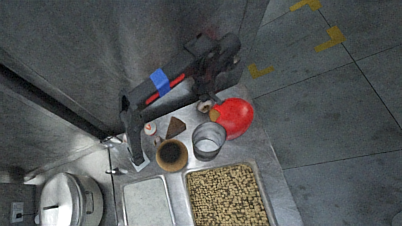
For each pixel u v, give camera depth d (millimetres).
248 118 509
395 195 838
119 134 937
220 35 461
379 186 870
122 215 837
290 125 1109
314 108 1056
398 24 918
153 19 397
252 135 578
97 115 778
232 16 415
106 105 711
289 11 1213
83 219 752
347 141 956
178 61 379
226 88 706
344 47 1024
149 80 398
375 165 887
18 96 515
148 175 789
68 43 426
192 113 713
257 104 1234
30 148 926
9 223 1191
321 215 968
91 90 608
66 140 886
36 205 1377
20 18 358
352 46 1004
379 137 894
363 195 894
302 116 1082
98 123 852
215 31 448
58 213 781
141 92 398
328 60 1054
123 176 873
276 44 1225
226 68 452
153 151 793
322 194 979
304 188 1025
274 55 1222
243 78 1315
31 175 1541
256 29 457
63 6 348
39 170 1325
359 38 993
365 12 995
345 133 965
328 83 1038
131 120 417
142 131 848
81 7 354
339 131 980
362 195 896
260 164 552
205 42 359
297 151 1070
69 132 801
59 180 835
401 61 892
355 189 913
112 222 899
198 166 665
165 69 388
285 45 1193
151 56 498
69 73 519
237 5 392
